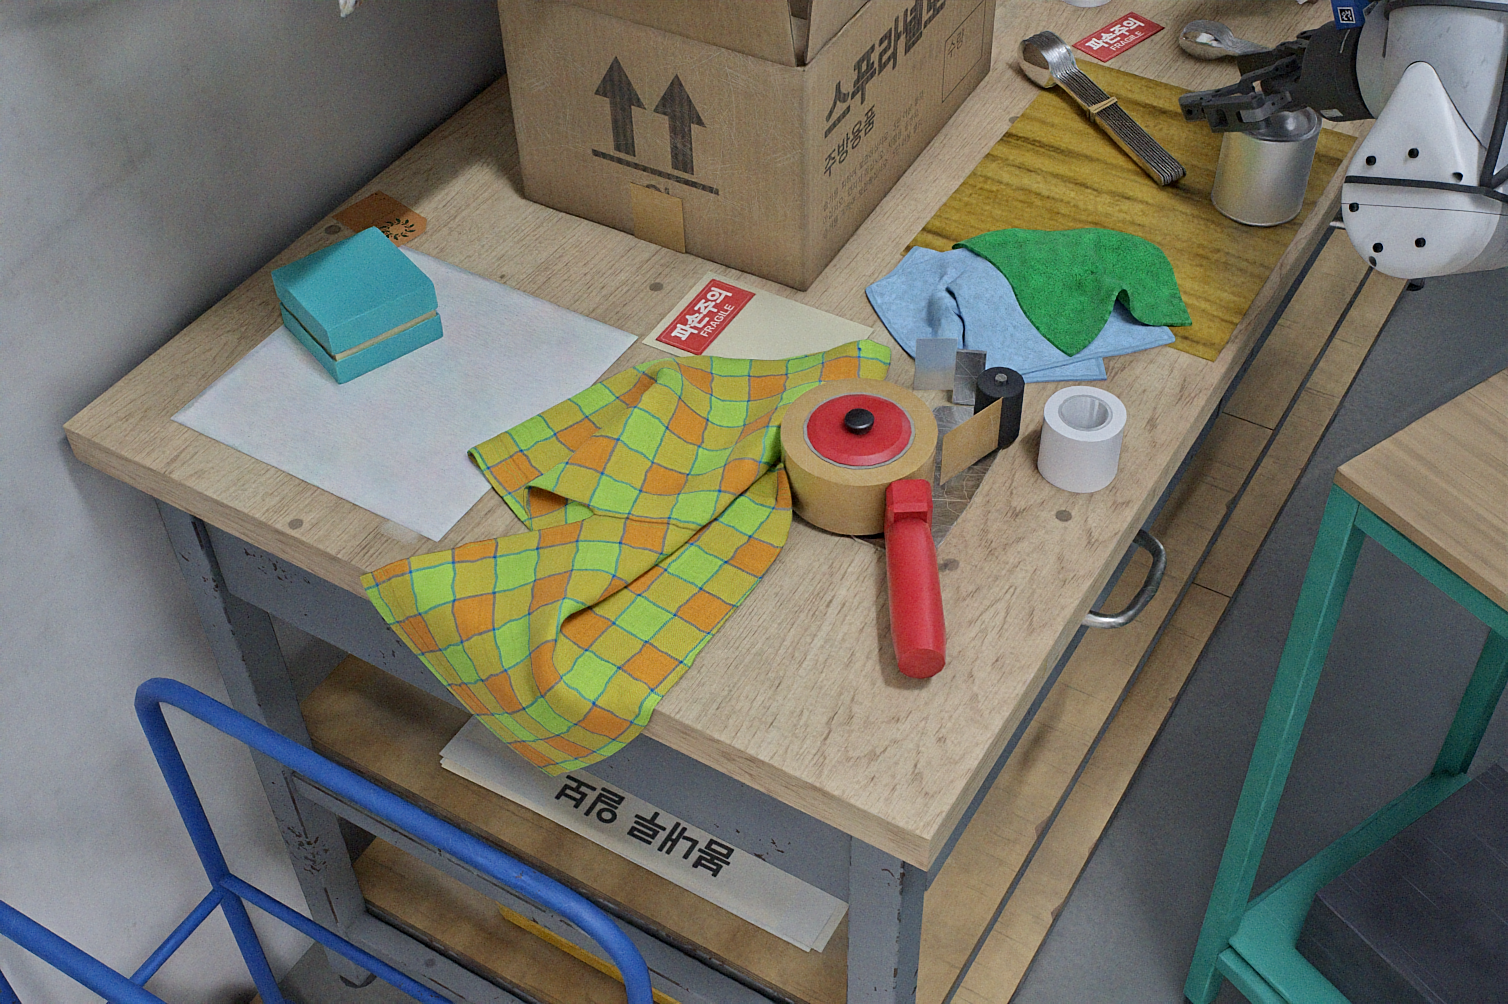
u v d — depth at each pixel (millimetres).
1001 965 1764
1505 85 1066
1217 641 2214
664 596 1189
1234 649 2205
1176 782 2068
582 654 1156
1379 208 1131
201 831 1569
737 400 1320
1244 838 1632
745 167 1355
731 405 1316
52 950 1233
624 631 1169
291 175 1464
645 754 1253
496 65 1654
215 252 1419
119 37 1258
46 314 1291
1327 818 2030
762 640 1164
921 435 1218
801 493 1216
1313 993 1716
